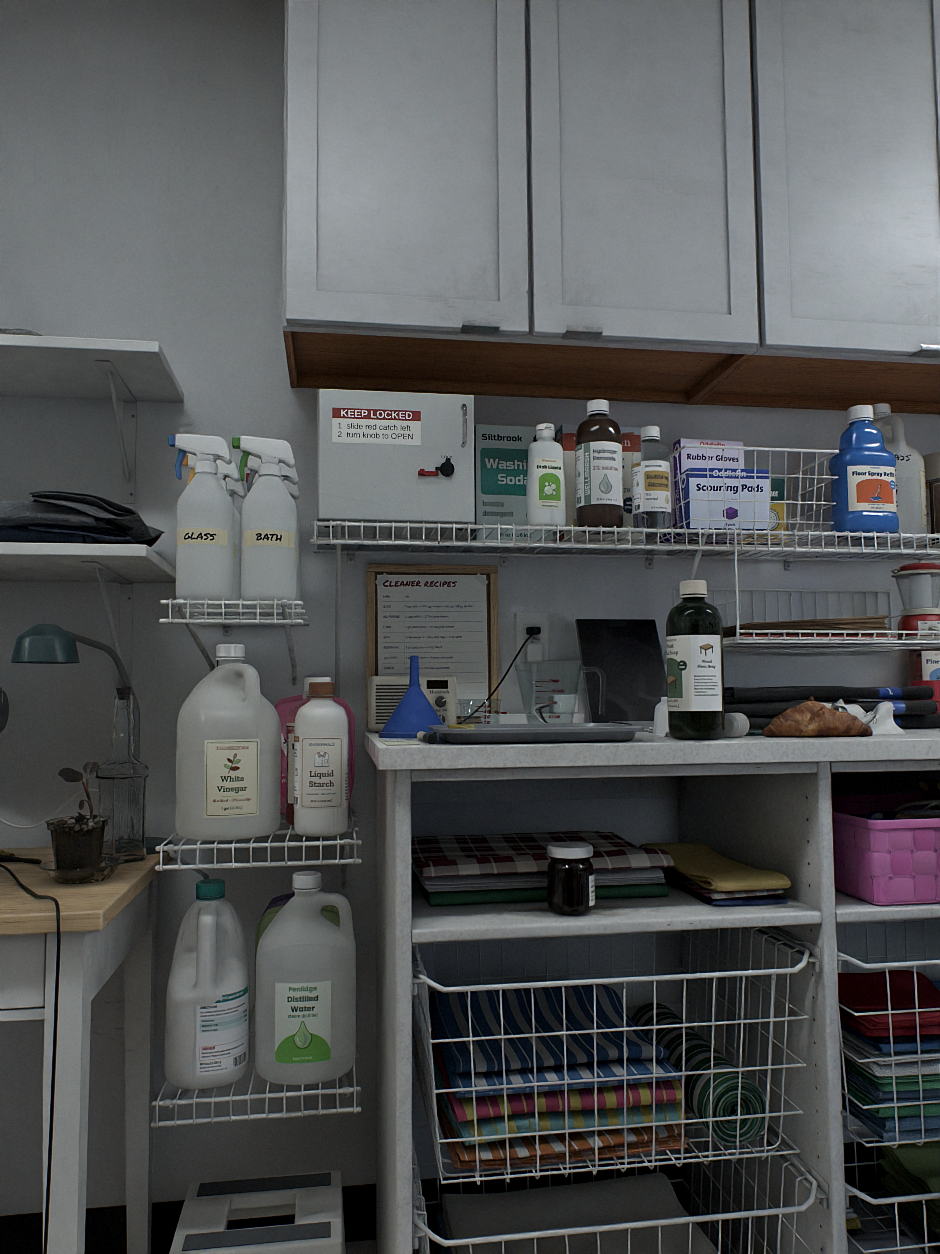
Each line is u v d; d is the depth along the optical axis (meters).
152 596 1.767
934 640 1.708
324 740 1.417
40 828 1.707
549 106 1.607
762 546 1.796
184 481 1.791
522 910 1.355
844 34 1.712
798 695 1.686
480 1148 1.304
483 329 1.558
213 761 1.383
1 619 1.723
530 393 1.889
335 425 1.576
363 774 1.803
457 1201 1.602
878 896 1.367
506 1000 1.608
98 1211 1.673
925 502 1.843
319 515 1.562
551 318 1.580
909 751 1.341
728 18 1.672
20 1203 1.657
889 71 1.721
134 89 1.831
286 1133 1.734
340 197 1.546
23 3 1.810
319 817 1.408
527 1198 1.605
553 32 1.618
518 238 1.581
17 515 1.445
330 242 1.538
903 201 1.706
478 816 1.831
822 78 1.699
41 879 1.383
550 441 1.630
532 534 1.667
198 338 1.815
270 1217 1.716
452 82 1.590
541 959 1.829
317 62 1.551
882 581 1.998
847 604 1.982
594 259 1.606
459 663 1.837
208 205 1.837
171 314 1.810
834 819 1.464
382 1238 1.530
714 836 1.711
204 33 1.860
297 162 1.533
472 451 1.609
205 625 1.778
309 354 1.716
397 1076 1.225
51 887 1.323
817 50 1.701
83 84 1.816
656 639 1.830
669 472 1.661
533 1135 1.349
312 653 1.805
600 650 1.800
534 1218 1.562
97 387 1.706
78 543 1.430
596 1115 1.274
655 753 1.284
